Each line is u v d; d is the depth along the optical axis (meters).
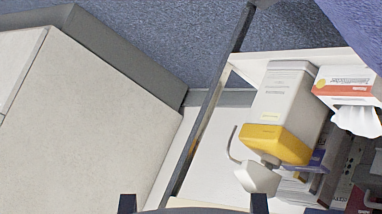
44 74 2.403
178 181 1.738
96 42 2.515
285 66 1.673
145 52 2.617
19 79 2.356
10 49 2.496
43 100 2.402
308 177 1.812
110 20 2.487
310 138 1.651
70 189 2.460
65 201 2.450
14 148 2.346
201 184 2.485
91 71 2.501
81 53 2.479
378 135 1.572
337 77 1.588
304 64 1.637
